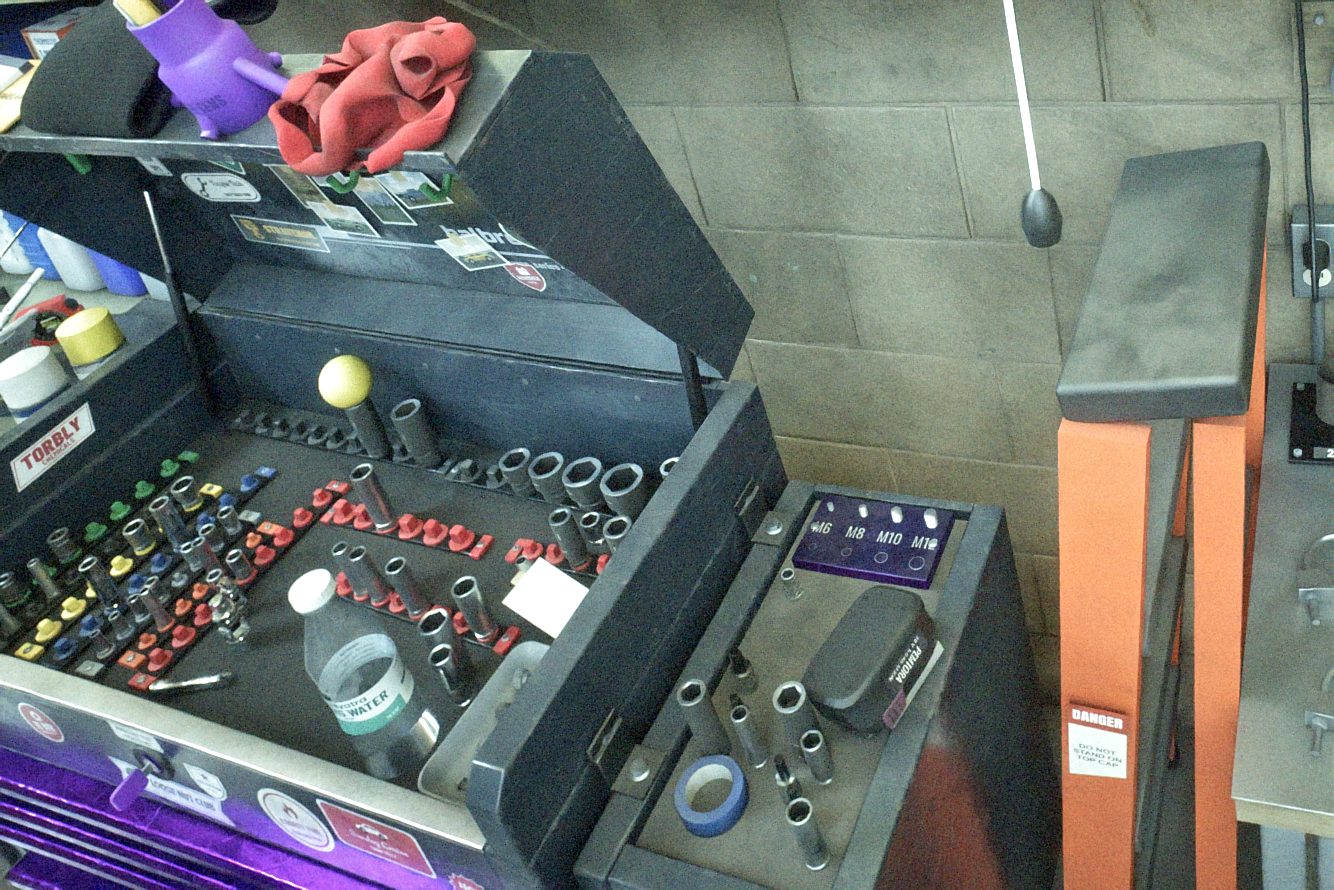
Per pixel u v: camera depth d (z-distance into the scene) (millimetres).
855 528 1017
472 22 1560
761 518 1039
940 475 1633
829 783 788
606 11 1470
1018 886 1022
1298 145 1232
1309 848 1303
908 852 761
